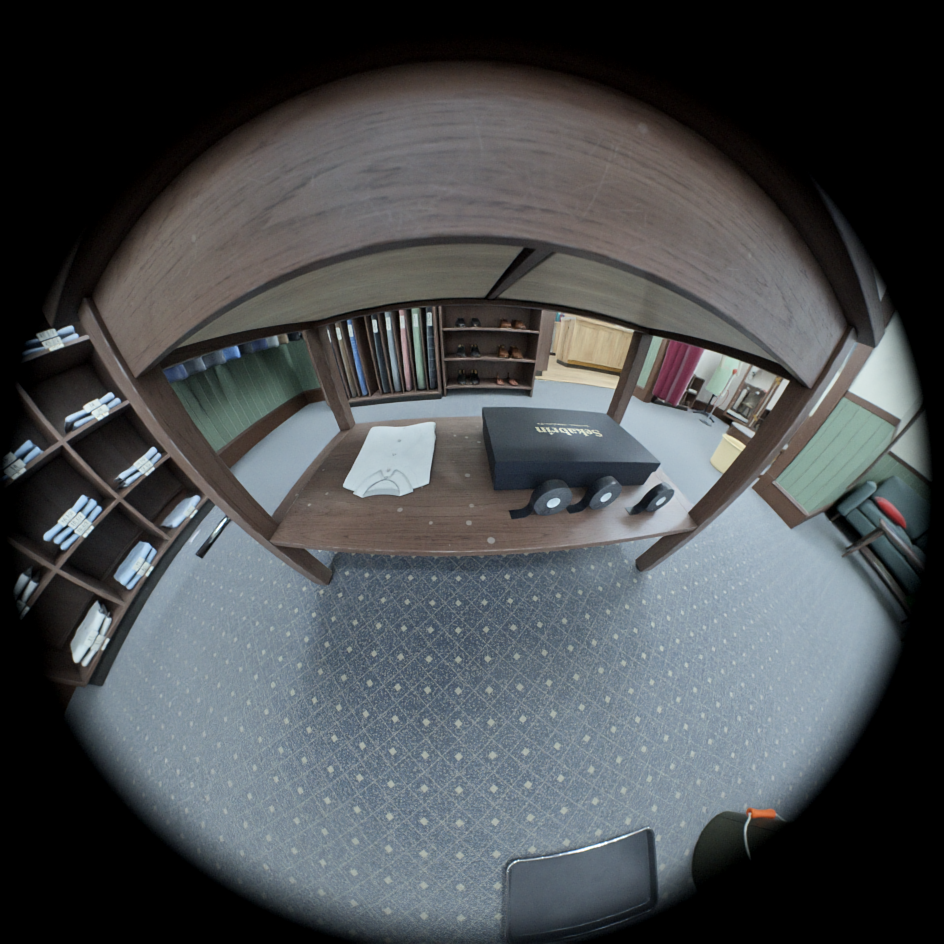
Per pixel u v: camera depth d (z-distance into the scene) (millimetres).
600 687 347
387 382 1660
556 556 647
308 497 451
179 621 333
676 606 458
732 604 399
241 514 283
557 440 467
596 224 66
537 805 167
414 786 205
